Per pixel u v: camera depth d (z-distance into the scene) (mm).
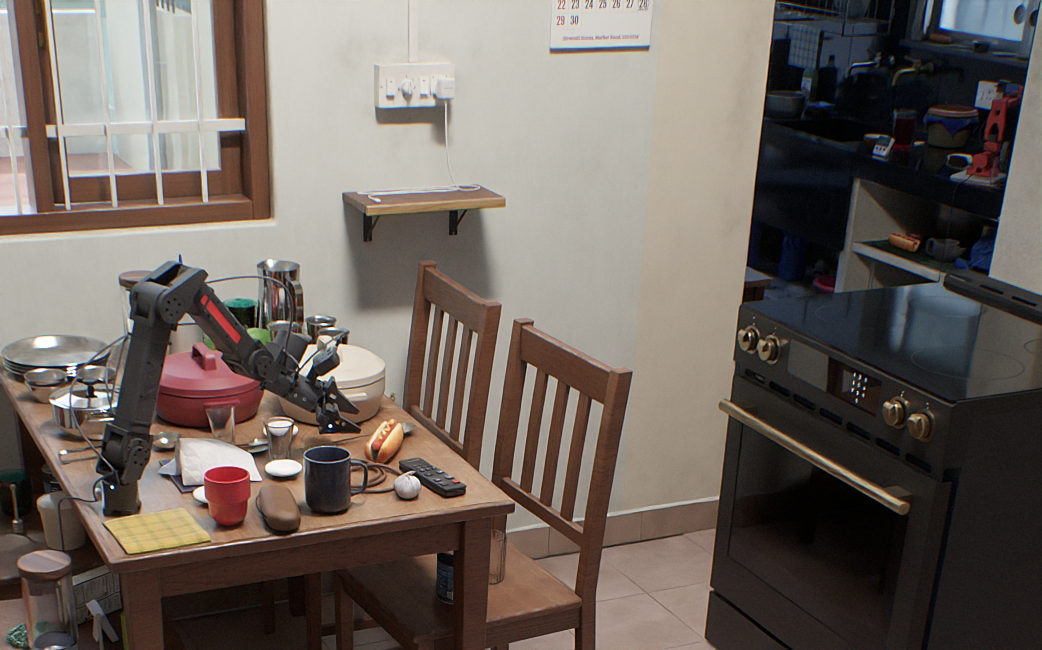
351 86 3614
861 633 3373
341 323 3861
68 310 3561
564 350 3137
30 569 2719
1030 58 4727
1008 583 3277
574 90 3856
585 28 3785
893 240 6060
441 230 3867
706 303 4300
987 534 3185
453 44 3674
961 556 3183
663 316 4258
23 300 3509
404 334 3948
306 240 3729
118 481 2679
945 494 3088
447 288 3573
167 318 2626
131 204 3585
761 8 3978
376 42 3594
